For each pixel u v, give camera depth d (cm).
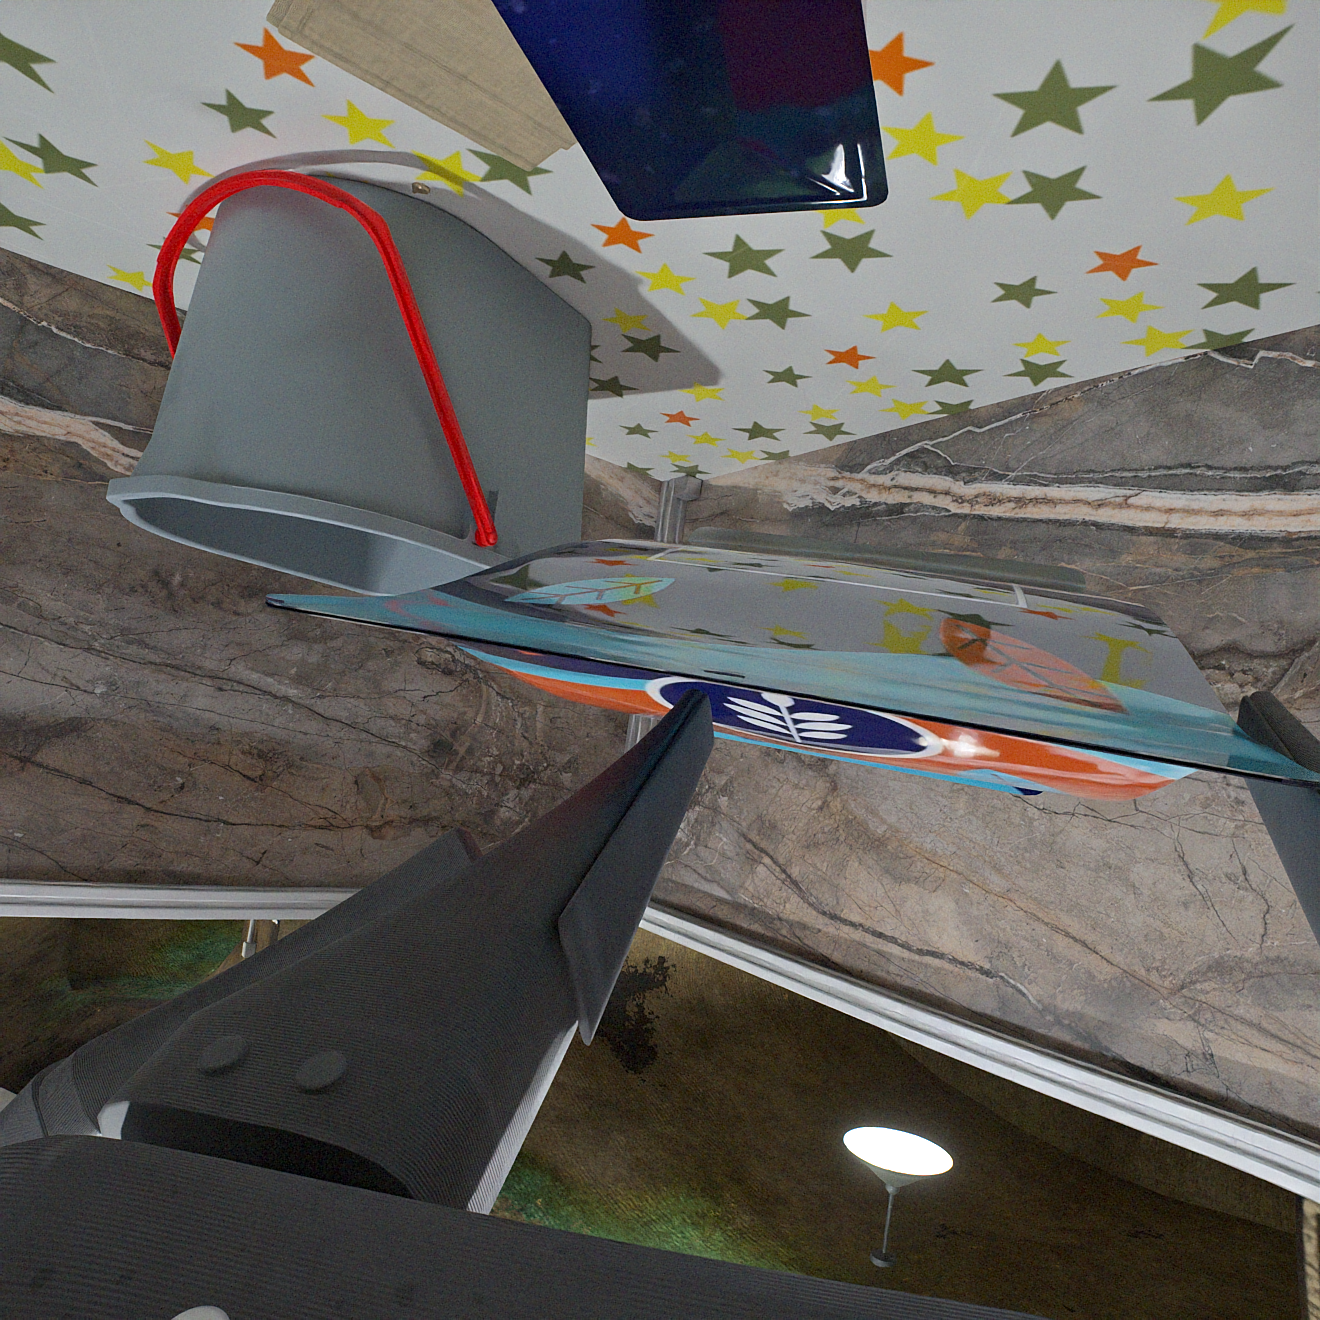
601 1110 336.5
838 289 73.5
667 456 119.6
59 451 87.4
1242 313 68.2
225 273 67.0
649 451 118.6
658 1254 5.7
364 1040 8.4
